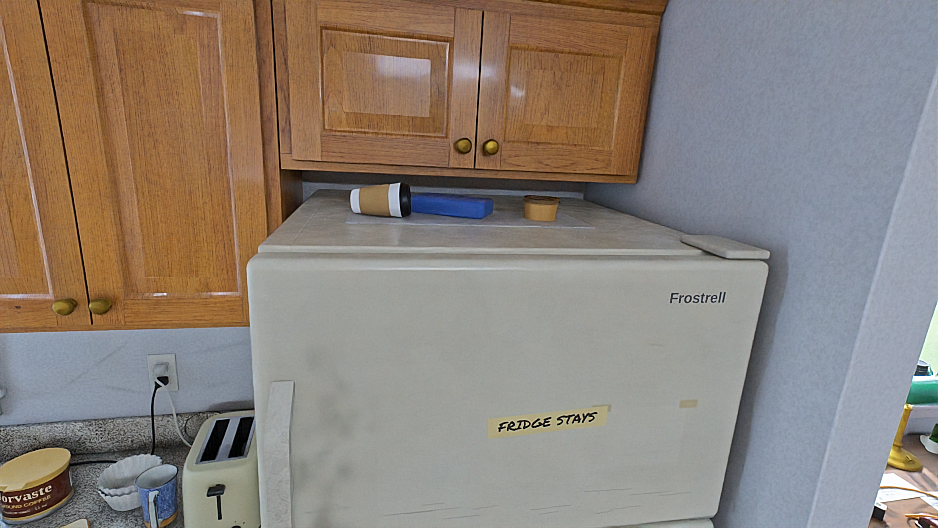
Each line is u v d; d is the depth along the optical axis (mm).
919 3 575
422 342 648
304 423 645
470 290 643
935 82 559
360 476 683
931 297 642
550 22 1008
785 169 749
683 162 993
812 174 704
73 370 1316
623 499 789
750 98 820
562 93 1052
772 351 771
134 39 878
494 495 737
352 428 661
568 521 779
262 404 627
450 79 1000
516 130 1057
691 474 804
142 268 980
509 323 667
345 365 635
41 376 1304
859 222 637
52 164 903
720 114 889
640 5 1043
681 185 998
